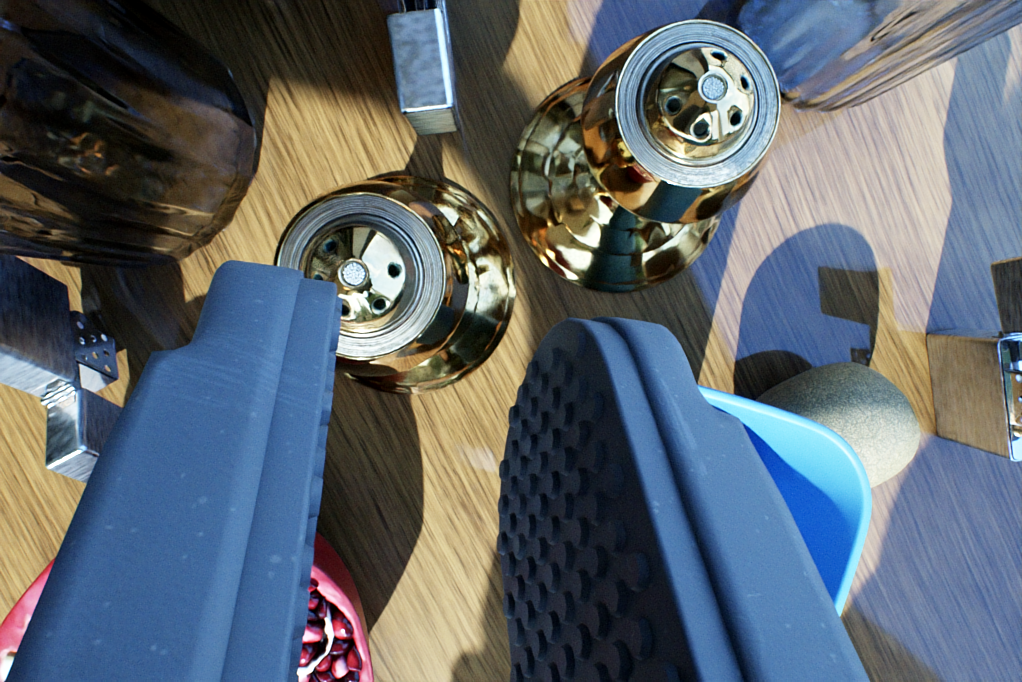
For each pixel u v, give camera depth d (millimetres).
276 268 61
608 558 57
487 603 237
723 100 131
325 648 191
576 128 214
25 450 228
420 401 231
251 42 221
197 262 225
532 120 224
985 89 231
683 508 53
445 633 237
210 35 221
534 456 80
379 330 141
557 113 220
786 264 232
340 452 231
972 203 233
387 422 231
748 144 141
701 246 228
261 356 51
